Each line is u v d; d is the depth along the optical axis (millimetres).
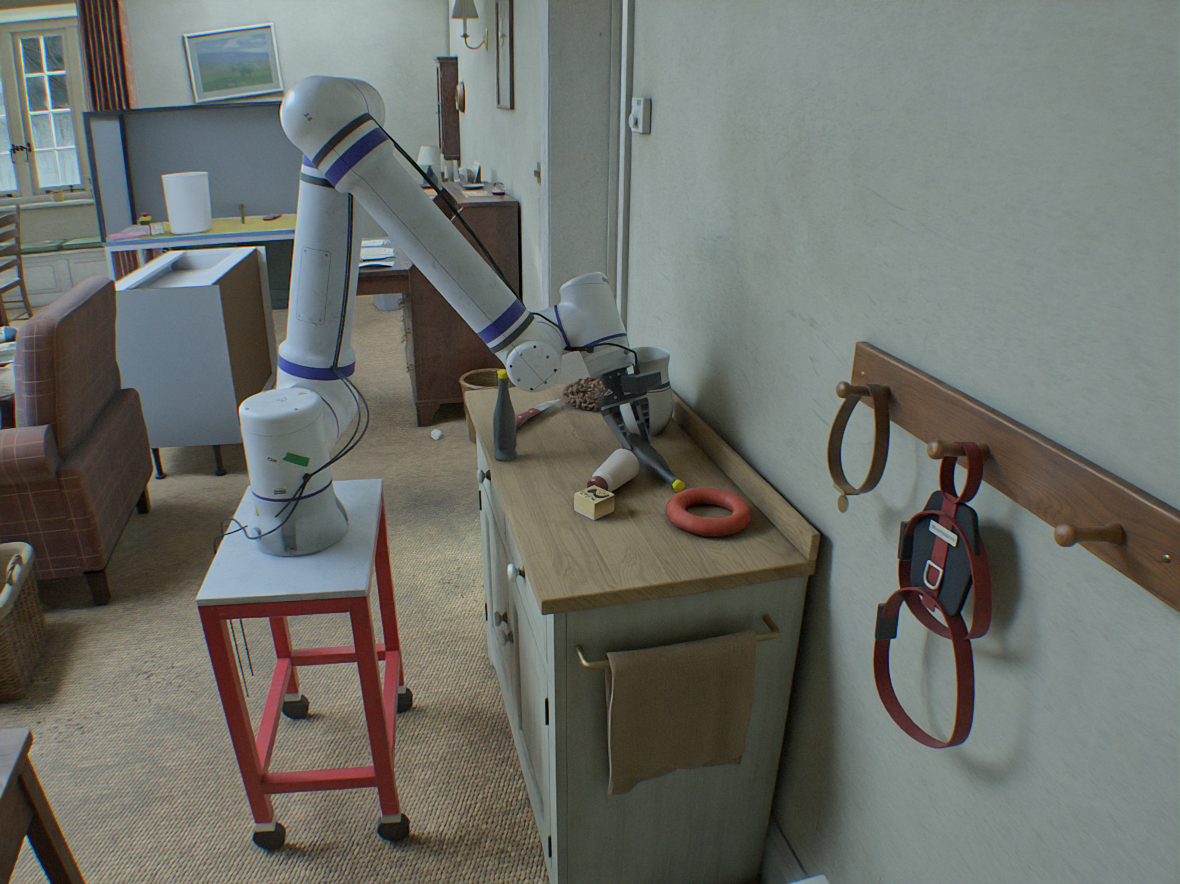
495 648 2092
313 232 1506
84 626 2367
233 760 1903
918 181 994
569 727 1325
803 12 1204
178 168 5391
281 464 1487
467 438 3788
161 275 3663
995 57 833
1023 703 887
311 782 1601
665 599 1274
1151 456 700
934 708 1055
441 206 4445
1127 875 736
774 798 1575
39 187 6347
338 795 1822
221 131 5378
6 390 2692
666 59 1778
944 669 1030
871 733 1213
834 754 1330
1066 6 726
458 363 3845
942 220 958
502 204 3610
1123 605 742
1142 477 712
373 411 4091
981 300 908
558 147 2995
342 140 1309
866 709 1223
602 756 1370
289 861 1640
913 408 1026
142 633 2353
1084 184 742
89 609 2450
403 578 2689
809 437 1334
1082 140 736
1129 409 721
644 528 1396
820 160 1213
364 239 4377
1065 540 699
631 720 1268
